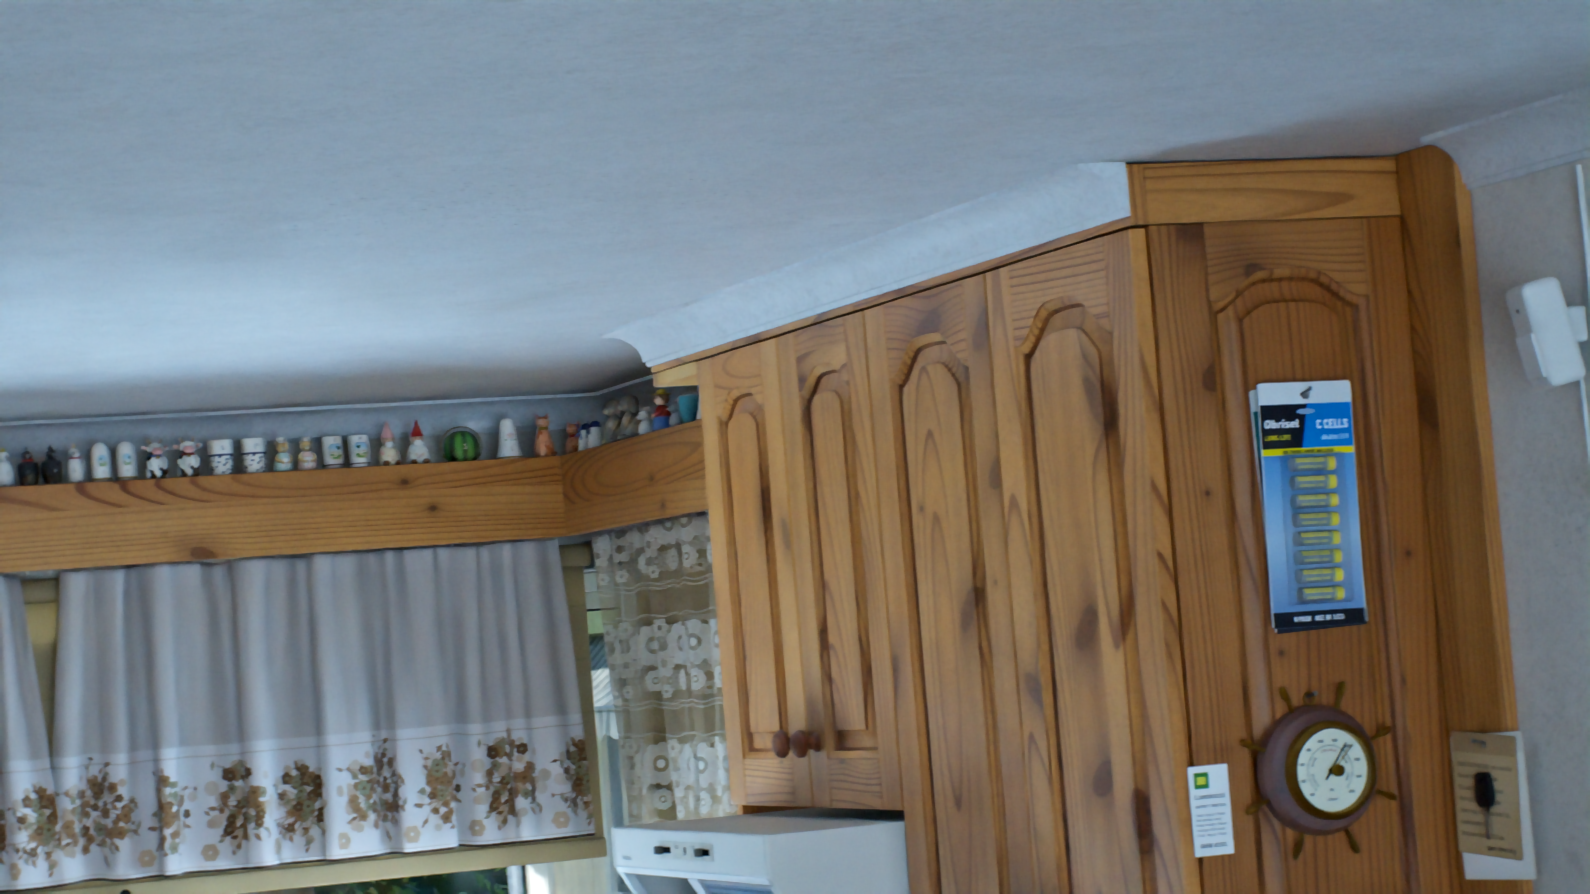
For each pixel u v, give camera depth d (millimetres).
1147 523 3706
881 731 4395
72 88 2777
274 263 4006
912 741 4308
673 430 5566
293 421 6077
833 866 4315
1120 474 3780
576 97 3013
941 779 4234
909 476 4274
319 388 5704
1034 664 3978
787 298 4568
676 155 3404
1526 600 3664
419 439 6028
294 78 2811
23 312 4296
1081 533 3852
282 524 5919
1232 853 3689
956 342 4127
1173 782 3683
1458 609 3749
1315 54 3096
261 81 2813
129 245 3750
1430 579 3796
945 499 4180
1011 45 2923
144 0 2453
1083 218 3784
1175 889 3692
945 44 2893
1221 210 3743
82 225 3567
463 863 6109
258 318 4575
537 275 4334
